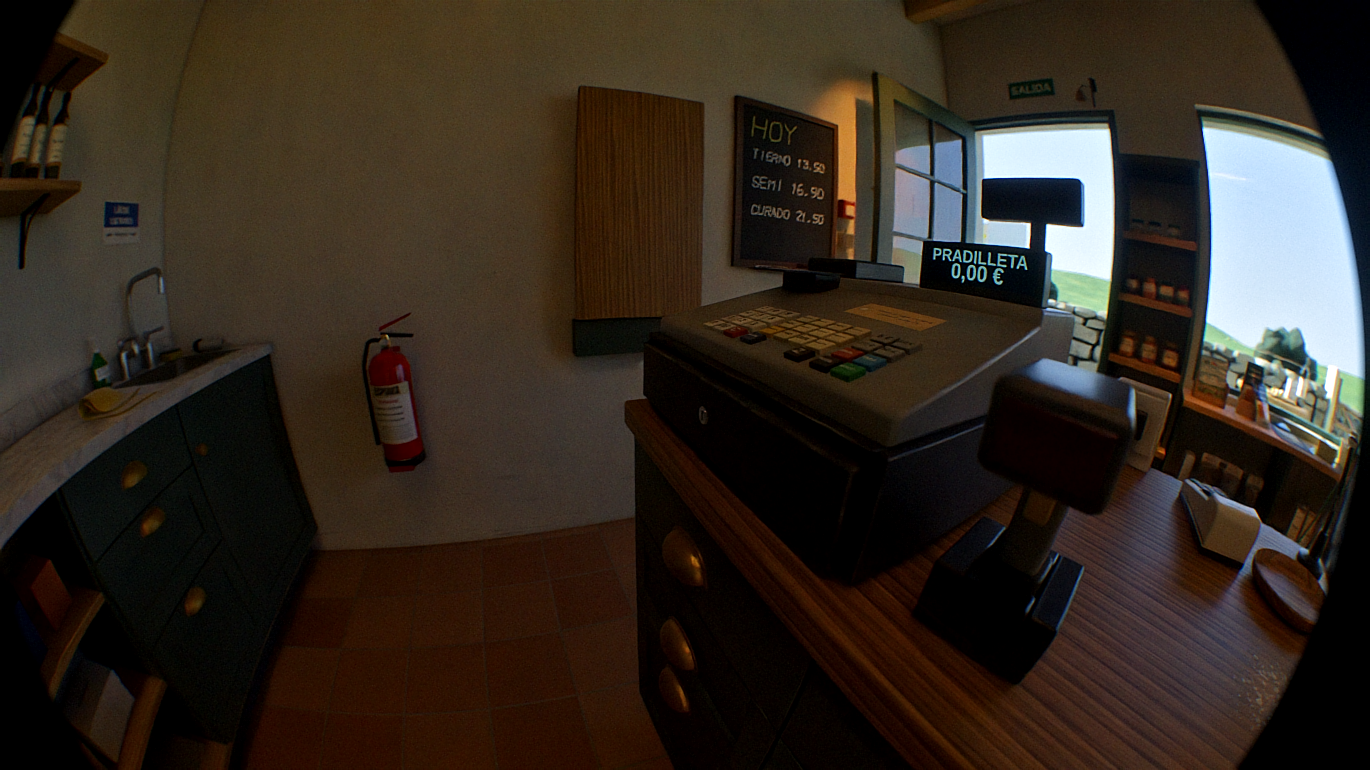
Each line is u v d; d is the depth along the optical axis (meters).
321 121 0.905
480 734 0.718
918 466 0.224
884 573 0.250
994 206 0.379
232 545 0.663
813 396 0.284
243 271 0.919
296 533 1.051
